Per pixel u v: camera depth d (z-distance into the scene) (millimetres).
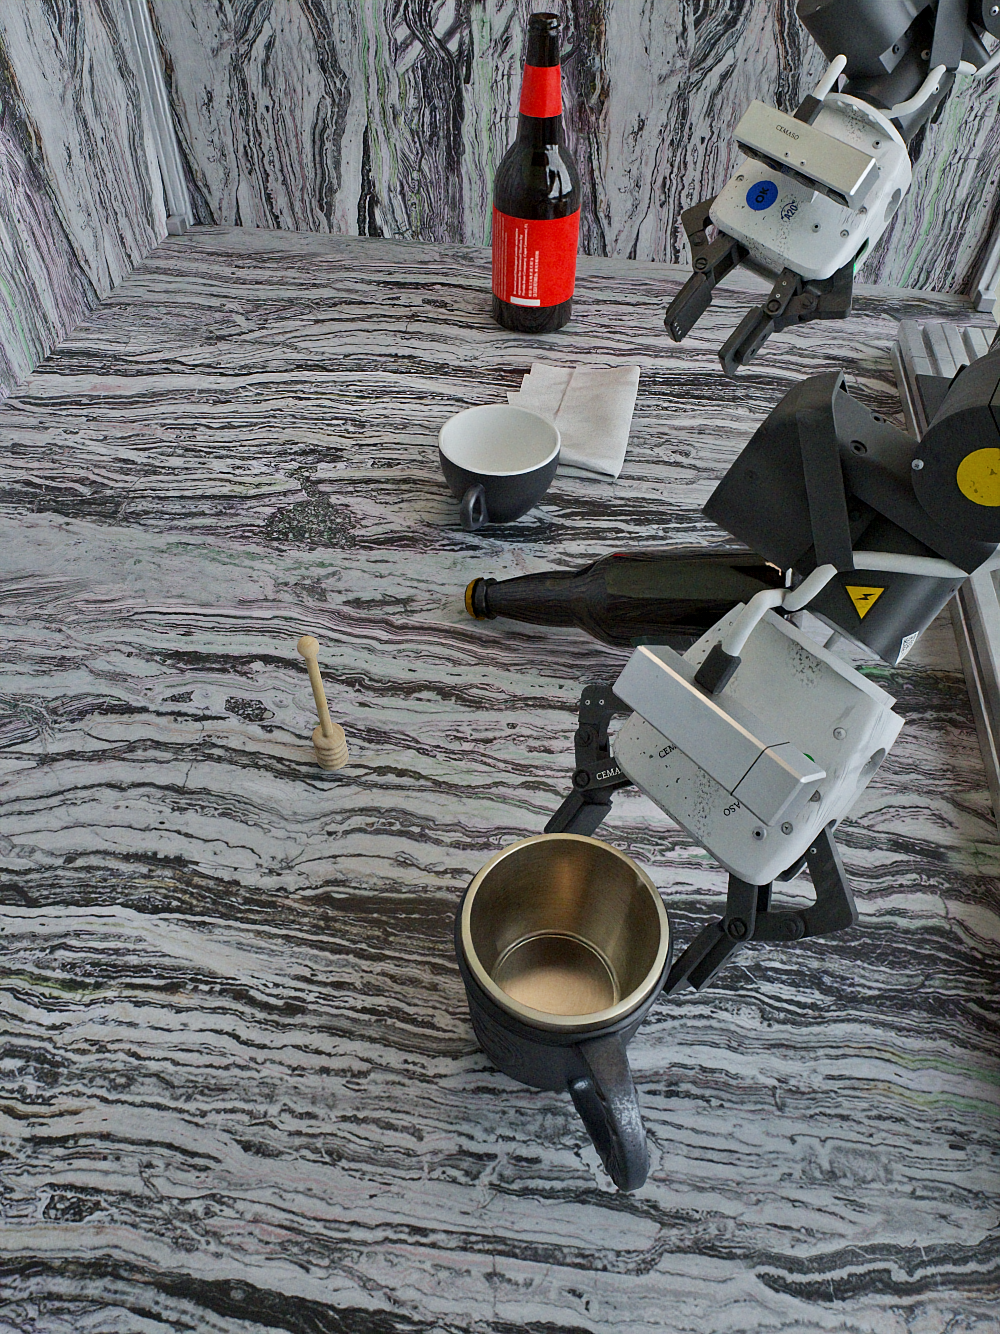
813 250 571
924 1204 416
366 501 757
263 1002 476
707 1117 442
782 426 362
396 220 1084
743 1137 435
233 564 703
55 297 907
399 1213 412
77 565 700
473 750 588
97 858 531
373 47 947
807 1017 475
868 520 378
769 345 942
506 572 702
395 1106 443
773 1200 417
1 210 809
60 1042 460
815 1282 395
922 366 843
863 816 559
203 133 1043
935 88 560
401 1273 396
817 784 354
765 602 358
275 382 878
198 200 1104
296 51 962
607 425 812
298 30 946
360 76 971
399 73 963
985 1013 477
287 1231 406
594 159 995
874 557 365
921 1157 429
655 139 969
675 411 855
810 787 350
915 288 1037
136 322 956
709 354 927
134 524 734
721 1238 406
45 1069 450
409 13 918
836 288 578
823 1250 403
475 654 644
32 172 842
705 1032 470
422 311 977
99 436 815
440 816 555
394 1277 395
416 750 588
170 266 1045
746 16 871
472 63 944
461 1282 394
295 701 613
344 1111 441
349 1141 432
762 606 358
